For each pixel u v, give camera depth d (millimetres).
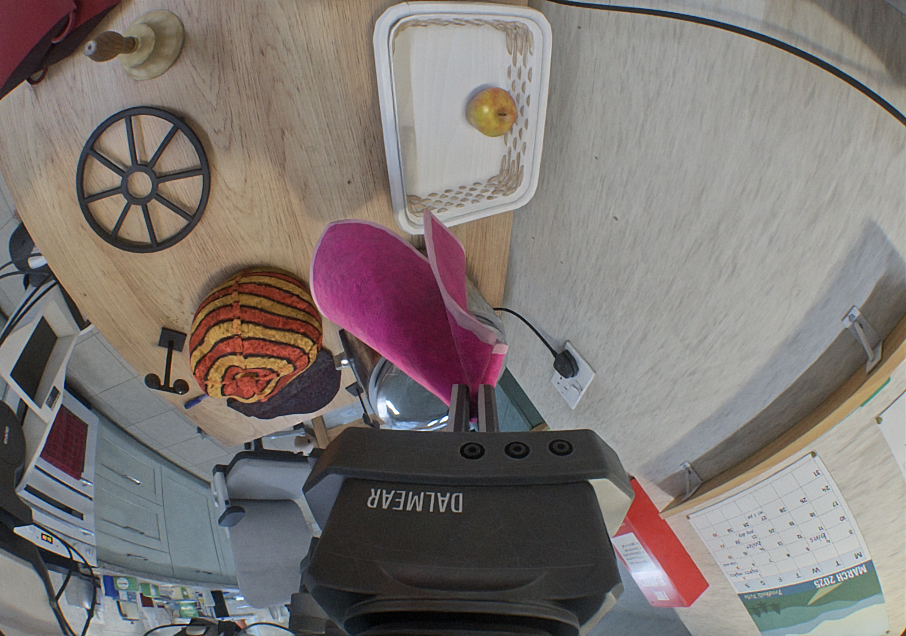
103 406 1145
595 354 561
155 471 1405
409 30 309
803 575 167
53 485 565
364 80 337
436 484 95
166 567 1027
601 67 322
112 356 1043
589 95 363
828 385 180
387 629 52
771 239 220
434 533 78
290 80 298
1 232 423
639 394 479
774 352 244
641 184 354
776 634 168
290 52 274
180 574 1097
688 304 348
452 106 406
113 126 212
